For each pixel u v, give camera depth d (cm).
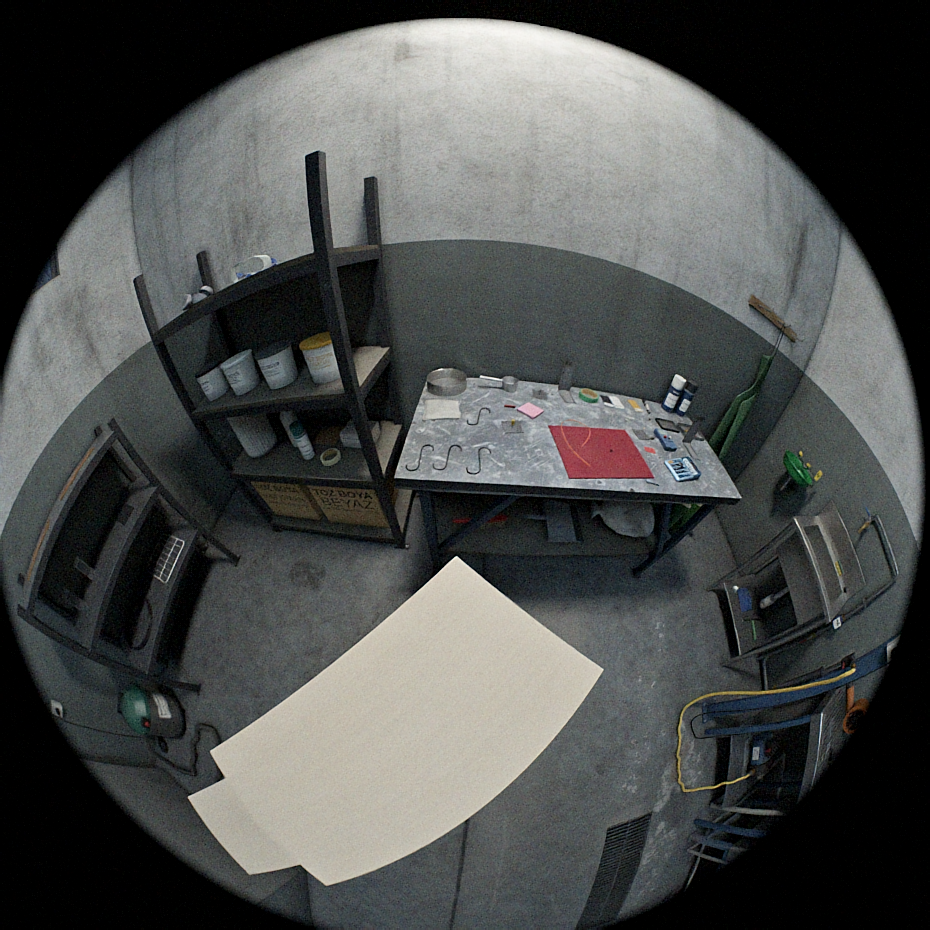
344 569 146.8
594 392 107.4
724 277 51.8
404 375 118.7
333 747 29.0
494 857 35.2
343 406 81.2
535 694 37.4
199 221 39.1
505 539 133.5
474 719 34.8
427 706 36.4
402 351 109.1
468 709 36.1
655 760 61.5
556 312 89.3
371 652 42.8
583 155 34.5
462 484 76.3
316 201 32.0
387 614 130.5
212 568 137.1
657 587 133.0
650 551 124.4
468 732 33.1
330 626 123.5
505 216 61.6
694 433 86.0
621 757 69.3
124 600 63.0
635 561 146.6
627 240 58.5
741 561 128.1
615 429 92.6
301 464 117.5
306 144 28.8
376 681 39.1
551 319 92.1
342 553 153.7
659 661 102.2
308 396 78.2
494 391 108.3
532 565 149.5
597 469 78.1
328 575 143.6
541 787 66.0
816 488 59.7
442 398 104.4
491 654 43.1
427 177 50.1
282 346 75.9
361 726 32.8
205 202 32.2
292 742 27.9
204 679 84.8
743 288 50.1
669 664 99.4
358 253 57.9
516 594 138.2
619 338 92.3
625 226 54.1
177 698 67.2
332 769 25.7
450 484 76.7
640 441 89.2
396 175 48.7
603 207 50.6
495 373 114.9
